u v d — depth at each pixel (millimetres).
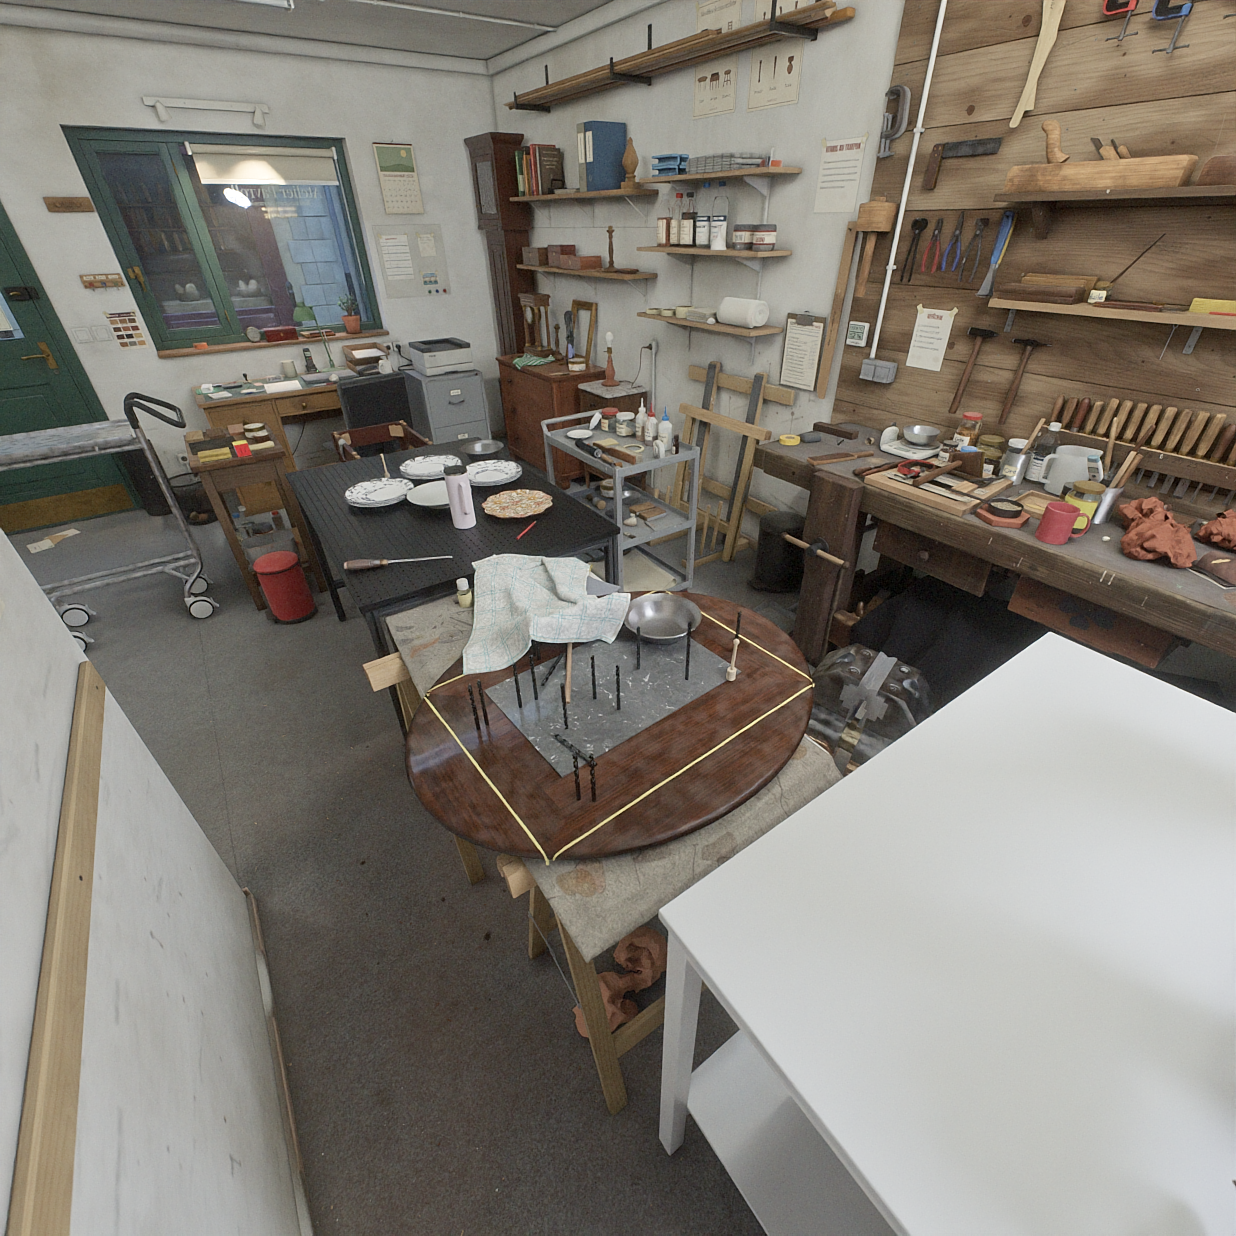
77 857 845
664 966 1568
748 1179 1069
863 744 1835
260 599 3063
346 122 3899
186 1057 977
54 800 886
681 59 2721
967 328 2200
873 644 2299
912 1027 669
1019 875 820
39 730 925
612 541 2122
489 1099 1359
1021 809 910
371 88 3893
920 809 913
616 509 2525
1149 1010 679
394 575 1829
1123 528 1770
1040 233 1897
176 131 3560
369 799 2069
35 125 3190
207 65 3442
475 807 1064
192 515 3925
